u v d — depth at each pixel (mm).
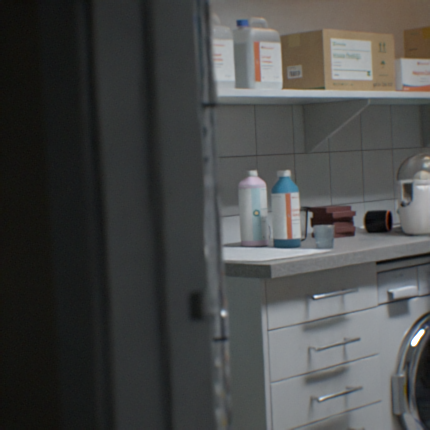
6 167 1302
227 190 3722
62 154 1204
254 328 2988
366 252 3229
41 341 1279
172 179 1235
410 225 3604
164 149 1226
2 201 1313
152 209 1230
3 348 1333
